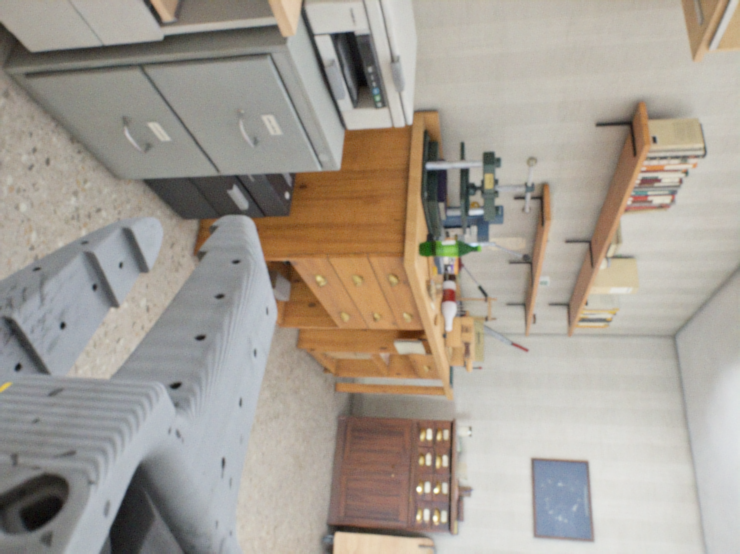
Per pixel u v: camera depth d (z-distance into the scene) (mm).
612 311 3601
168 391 72
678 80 2033
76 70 1326
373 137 2281
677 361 4421
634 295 3832
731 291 3454
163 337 82
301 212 2193
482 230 2694
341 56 1418
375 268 2146
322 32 1336
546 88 2117
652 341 4517
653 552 3934
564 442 4325
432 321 2604
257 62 1240
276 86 1305
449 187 2779
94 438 52
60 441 51
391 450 4093
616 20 1818
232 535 78
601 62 1982
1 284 97
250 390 88
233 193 1862
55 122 1506
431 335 2721
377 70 1426
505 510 4205
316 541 3751
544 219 2670
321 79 1453
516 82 2099
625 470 4173
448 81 2120
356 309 2578
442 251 2060
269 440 2959
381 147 2253
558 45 1927
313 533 3688
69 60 1312
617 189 2488
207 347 80
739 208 2766
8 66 1342
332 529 4133
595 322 3798
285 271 2957
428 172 2262
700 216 2858
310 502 3629
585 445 4290
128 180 1810
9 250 1359
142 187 1883
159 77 1306
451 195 2844
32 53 1346
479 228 2701
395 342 3012
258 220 2213
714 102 2121
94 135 1532
